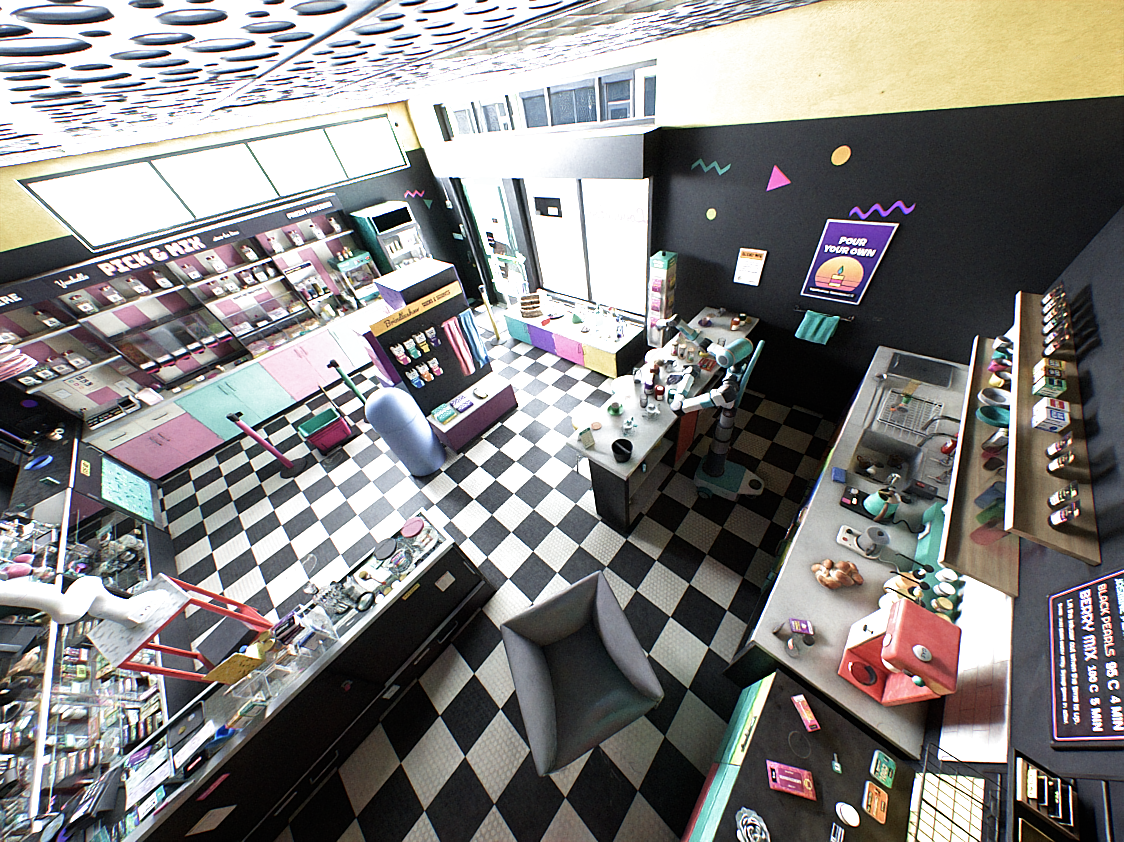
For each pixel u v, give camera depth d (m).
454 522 3.321
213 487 4.115
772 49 2.333
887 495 1.839
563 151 3.491
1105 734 0.793
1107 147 1.775
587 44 2.017
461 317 3.482
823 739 1.359
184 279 4.086
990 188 2.090
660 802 1.882
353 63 1.228
